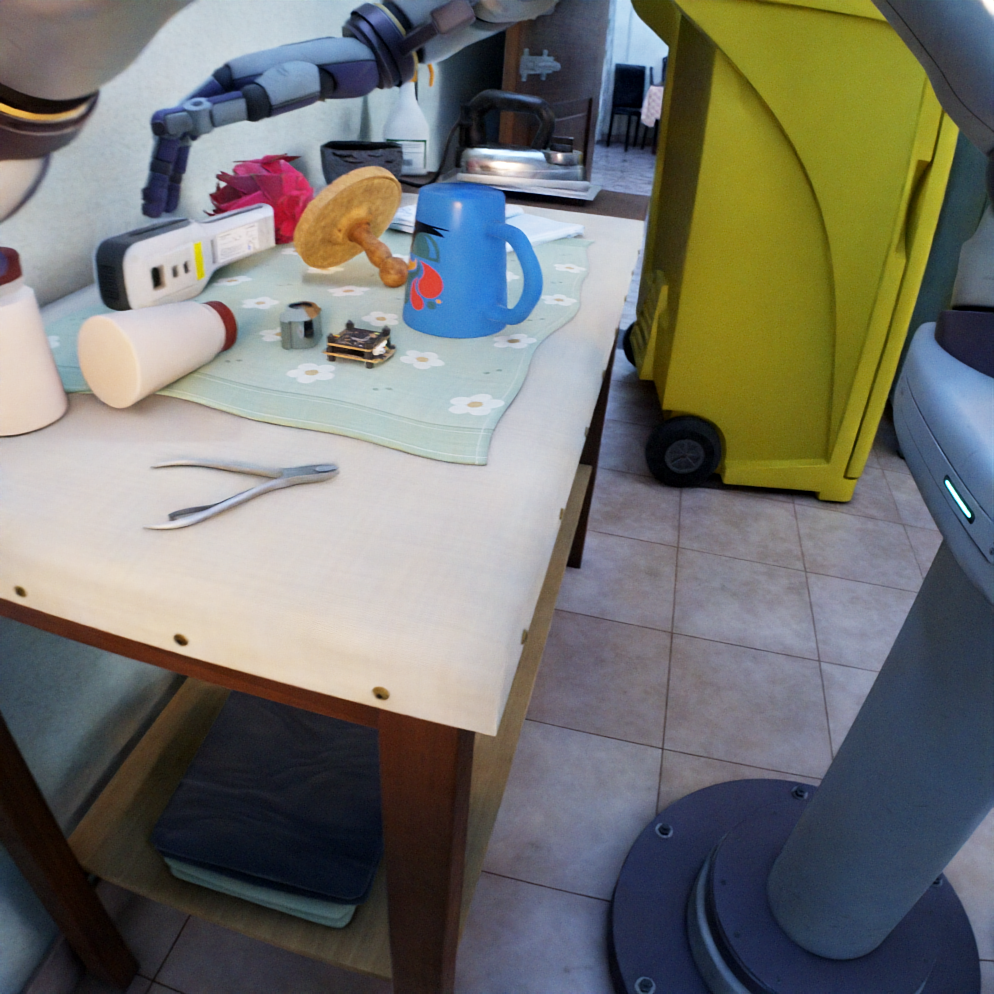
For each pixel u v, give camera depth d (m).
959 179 1.960
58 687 0.779
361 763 0.801
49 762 0.776
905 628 0.660
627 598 1.590
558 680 1.380
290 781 0.775
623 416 2.321
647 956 0.902
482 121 1.172
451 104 1.747
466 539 0.378
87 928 0.752
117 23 0.184
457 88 1.765
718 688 1.381
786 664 1.441
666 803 1.161
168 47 0.741
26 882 0.748
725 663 1.438
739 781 1.146
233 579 0.342
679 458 1.926
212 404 0.482
